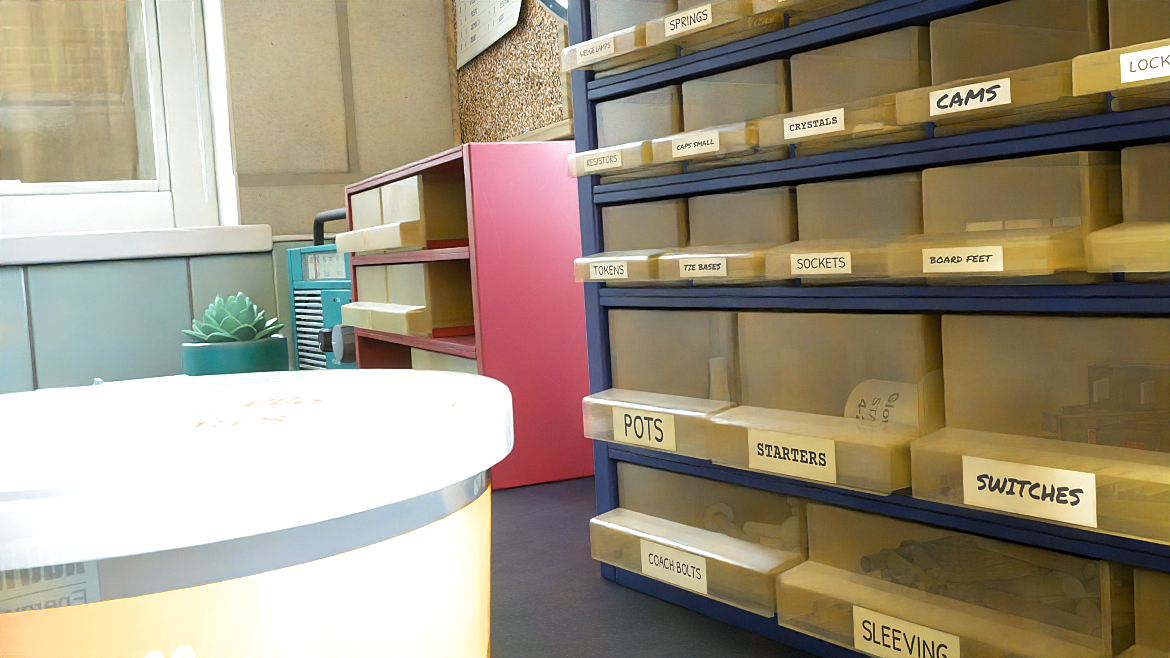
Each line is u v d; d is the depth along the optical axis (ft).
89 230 4.293
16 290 3.683
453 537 0.530
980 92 0.853
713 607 1.230
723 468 1.197
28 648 0.415
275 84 4.004
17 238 3.626
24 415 0.649
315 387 0.706
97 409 0.657
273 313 4.004
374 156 4.148
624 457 1.345
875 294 1.004
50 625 0.416
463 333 2.288
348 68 4.109
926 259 0.887
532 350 1.985
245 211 3.982
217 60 4.128
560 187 1.995
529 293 1.979
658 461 1.290
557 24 3.243
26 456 0.495
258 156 3.988
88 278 3.766
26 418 0.634
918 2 0.941
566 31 3.212
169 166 4.430
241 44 3.955
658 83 1.240
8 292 3.674
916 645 0.942
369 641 0.482
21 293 3.689
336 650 0.469
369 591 0.480
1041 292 0.868
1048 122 0.852
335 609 0.467
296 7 4.025
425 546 0.508
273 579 0.448
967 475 0.893
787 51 1.079
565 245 2.002
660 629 1.208
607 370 1.369
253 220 3.994
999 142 0.888
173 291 3.872
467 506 0.544
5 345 3.676
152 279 3.844
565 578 1.417
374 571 0.481
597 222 1.357
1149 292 0.798
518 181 1.964
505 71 3.701
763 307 1.126
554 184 1.990
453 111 4.178
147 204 4.370
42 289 3.712
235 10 3.943
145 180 4.401
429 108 4.223
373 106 4.141
